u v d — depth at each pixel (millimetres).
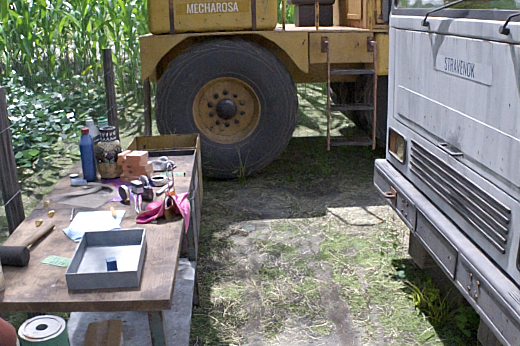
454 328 2632
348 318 2787
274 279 3235
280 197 4648
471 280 2045
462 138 2214
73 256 1506
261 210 4360
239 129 5080
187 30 4615
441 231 2358
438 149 2506
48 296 1379
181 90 4768
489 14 1902
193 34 4580
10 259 1520
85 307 1364
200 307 2937
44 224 1880
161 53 4610
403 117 3005
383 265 3360
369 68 4988
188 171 2478
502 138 1858
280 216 4224
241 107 5017
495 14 1855
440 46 2388
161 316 1420
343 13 5646
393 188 3068
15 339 1014
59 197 2163
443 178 2444
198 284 3193
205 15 4575
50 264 1564
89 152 2319
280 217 4204
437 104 2473
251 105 5018
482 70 1983
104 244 1700
